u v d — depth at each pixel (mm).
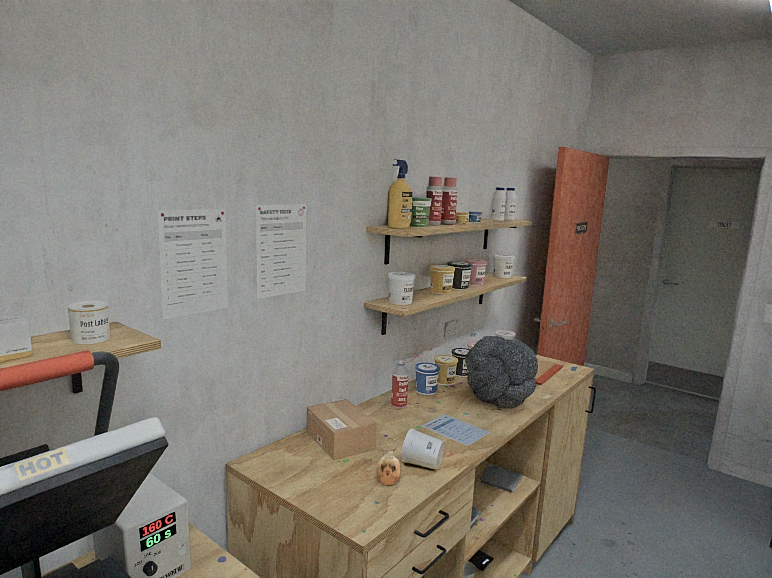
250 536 1644
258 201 1633
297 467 1671
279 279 1749
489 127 2658
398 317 2312
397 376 2102
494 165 2762
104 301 1316
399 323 2326
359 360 2149
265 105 1594
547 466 2363
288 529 1511
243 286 1641
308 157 1761
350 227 1978
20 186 1134
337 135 1848
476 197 2670
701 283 4619
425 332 2503
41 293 1201
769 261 3156
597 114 3662
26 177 1140
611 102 3594
